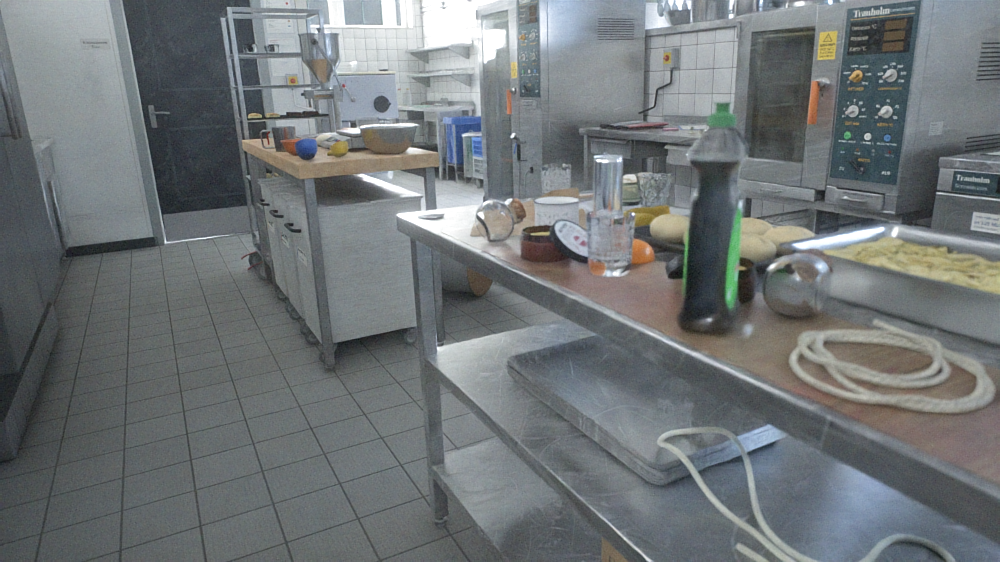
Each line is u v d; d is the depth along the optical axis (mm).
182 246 5307
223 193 5545
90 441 2358
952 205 2260
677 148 3488
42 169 4311
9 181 2605
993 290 784
